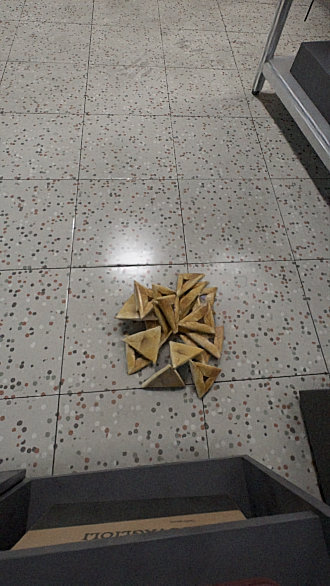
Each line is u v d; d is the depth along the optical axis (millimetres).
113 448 646
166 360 739
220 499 523
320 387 739
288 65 1125
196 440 665
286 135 1169
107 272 836
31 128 1073
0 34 1327
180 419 682
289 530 301
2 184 947
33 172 980
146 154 1060
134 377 715
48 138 1057
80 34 1380
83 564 278
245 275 868
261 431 684
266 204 998
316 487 643
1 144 1025
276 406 711
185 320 737
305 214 992
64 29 1388
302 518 308
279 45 1479
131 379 713
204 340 735
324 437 599
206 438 670
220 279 855
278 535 299
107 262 850
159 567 281
